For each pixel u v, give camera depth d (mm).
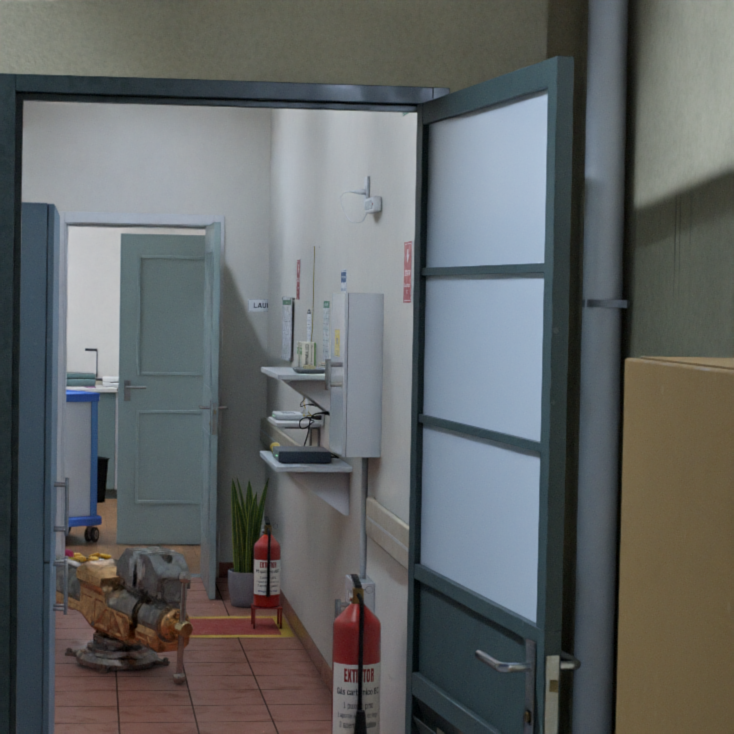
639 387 2119
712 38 3132
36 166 10915
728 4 3053
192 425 12522
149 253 12439
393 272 6466
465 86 3907
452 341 3670
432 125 3819
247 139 11080
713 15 3128
